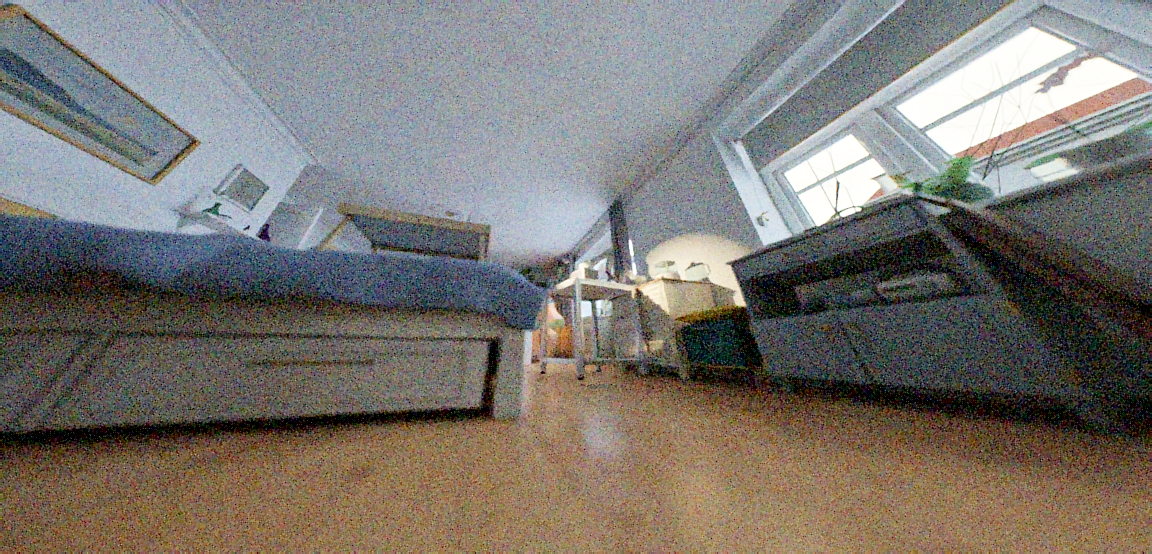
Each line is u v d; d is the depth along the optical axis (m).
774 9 1.431
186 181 1.602
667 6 1.420
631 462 0.344
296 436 0.446
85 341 0.458
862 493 0.270
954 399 0.834
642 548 0.193
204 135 1.661
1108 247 0.664
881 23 1.282
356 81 1.818
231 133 1.819
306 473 0.310
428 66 1.722
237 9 1.438
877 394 0.932
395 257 0.671
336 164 2.622
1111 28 0.806
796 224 1.587
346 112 2.054
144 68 1.356
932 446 0.408
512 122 2.138
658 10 1.437
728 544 0.197
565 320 4.284
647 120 2.115
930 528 0.216
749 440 0.433
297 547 0.192
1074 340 0.552
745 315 1.200
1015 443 0.423
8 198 0.997
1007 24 0.984
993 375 0.560
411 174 2.766
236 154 1.872
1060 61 0.893
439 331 0.620
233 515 0.230
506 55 1.656
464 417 0.581
